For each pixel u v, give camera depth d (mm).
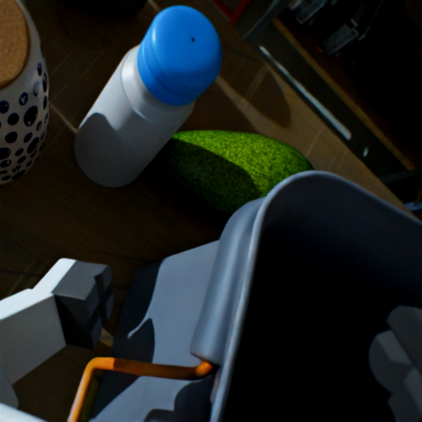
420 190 1388
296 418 154
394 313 55
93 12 234
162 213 235
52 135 214
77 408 107
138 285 198
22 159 179
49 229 206
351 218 102
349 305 149
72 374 201
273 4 1129
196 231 243
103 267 73
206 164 191
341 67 1180
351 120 1606
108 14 223
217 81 265
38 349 69
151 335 156
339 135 1567
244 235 95
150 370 83
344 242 111
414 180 1439
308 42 1137
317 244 115
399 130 1227
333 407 142
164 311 151
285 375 166
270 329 185
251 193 182
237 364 197
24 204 203
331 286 146
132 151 171
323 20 1173
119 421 154
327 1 1033
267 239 122
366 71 1199
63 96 219
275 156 178
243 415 181
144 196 232
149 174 235
